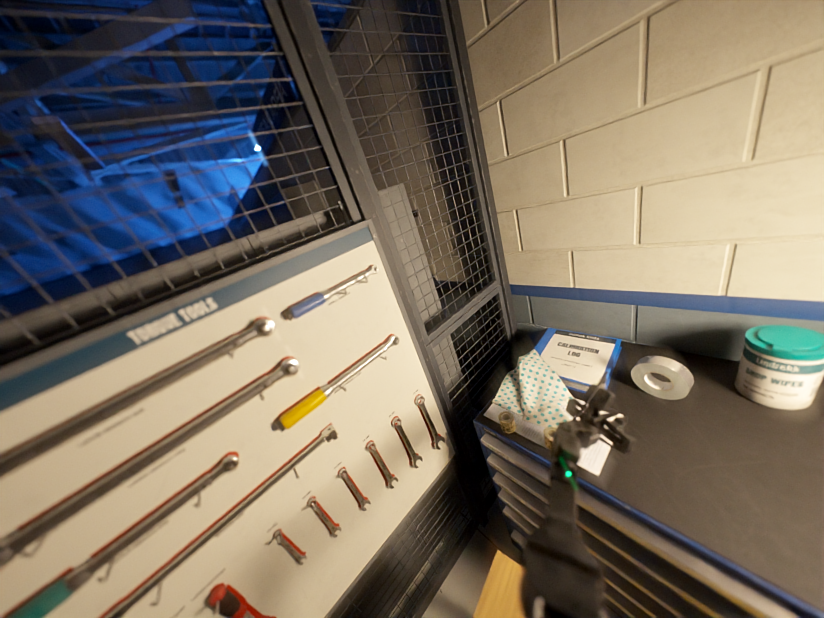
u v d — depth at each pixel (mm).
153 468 519
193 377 541
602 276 993
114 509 491
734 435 660
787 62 539
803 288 667
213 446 579
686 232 769
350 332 758
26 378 409
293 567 737
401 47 1119
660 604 700
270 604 708
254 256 734
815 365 603
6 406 401
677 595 635
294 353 664
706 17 578
